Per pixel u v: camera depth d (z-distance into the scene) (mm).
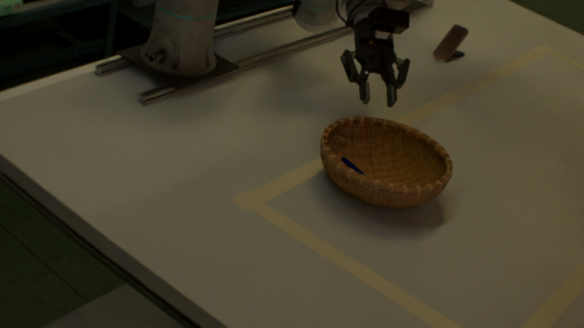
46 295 2398
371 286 1385
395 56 1720
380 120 1692
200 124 1704
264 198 1534
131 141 1602
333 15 1883
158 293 1316
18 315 2304
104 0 3100
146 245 1357
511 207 1676
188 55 1793
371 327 1301
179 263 1338
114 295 2125
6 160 1475
